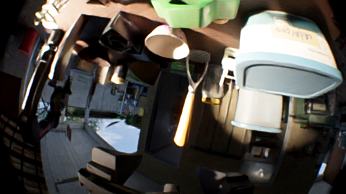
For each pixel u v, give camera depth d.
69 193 0.558
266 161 2.549
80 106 3.753
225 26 0.163
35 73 0.126
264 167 2.209
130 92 6.904
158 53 0.253
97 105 4.692
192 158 1.688
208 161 1.577
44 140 1.016
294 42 0.062
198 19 0.106
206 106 1.769
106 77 0.499
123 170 0.087
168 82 2.513
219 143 1.575
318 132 0.704
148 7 0.150
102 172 0.063
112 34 0.193
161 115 2.454
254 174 1.899
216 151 1.565
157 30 0.174
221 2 0.090
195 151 1.695
